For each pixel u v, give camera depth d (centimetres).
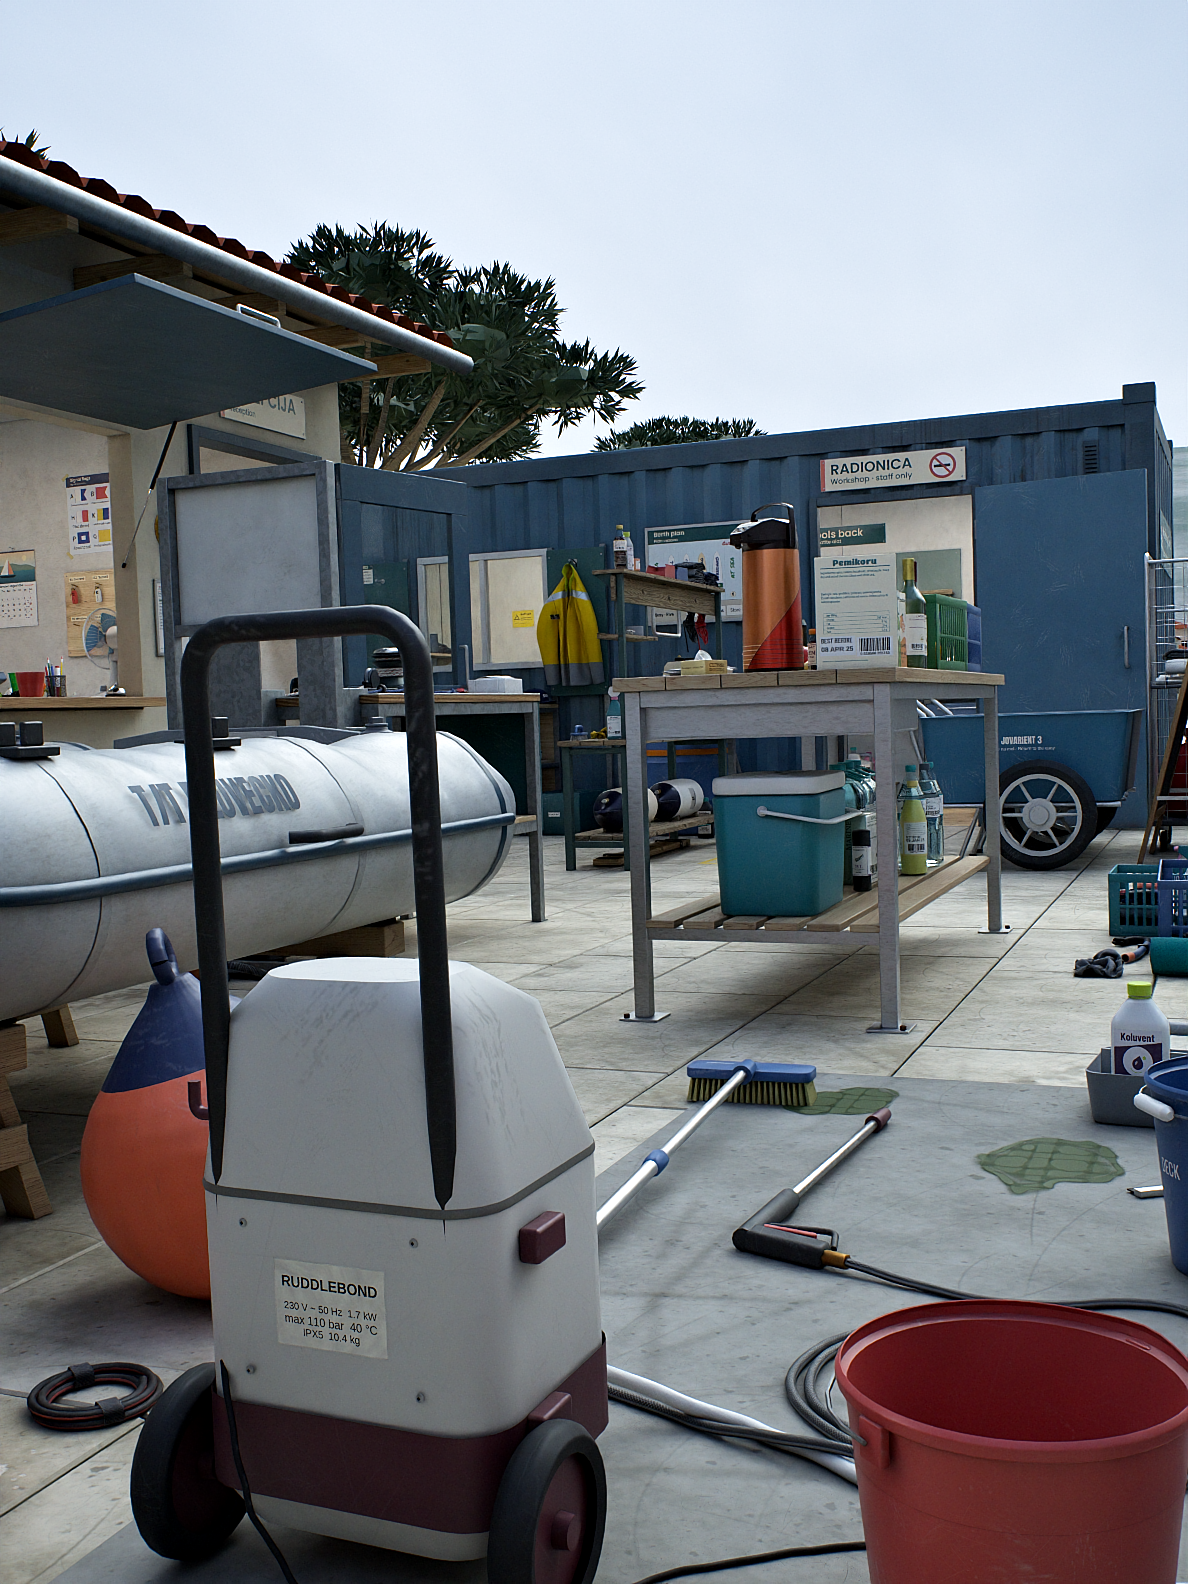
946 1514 110.7
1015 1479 108.1
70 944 224.1
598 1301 148.0
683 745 969.6
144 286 488.3
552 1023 393.9
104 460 856.1
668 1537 145.6
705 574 885.5
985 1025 373.6
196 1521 144.1
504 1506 125.1
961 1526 110.2
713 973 461.0
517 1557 123.5
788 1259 216.2
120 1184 198.1
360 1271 132.1
